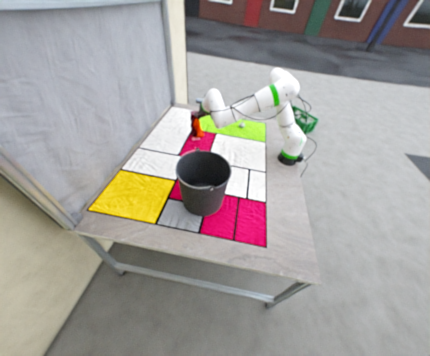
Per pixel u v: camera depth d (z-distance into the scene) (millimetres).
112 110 1096
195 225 998
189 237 949
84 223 943
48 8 647
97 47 922
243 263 888
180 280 1327
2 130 616
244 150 1513
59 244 1112
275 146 1601
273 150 1557
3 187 793
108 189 1102
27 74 655
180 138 1534
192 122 1476
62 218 839
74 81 829
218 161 1043
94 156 1028
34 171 731
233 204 1122
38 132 721
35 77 681
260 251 938
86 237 1005
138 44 1233
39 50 685
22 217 885
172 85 1813
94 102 950
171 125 1655
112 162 1182
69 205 918
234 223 1032
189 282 1325
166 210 1044
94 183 1049
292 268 897
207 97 1102
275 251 946
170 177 1221
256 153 1501
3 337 928
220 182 1120
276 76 1091
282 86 1011
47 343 1186
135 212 1015
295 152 1350
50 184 802
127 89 1187
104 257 1205
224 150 1484
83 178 966
